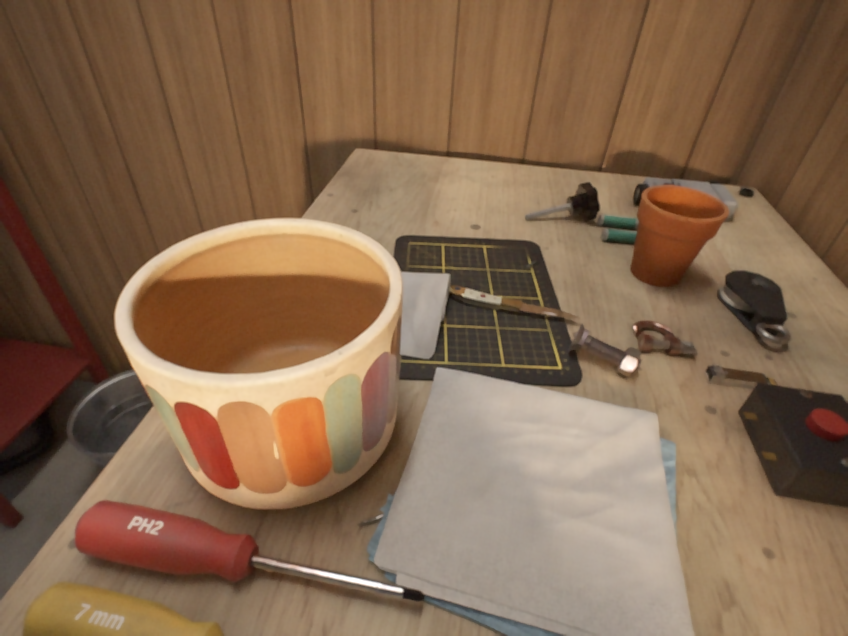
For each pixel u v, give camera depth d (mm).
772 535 302
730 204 623
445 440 340
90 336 1413
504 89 796
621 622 252
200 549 260
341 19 775
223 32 820
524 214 638
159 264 288
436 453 331
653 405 383
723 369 407
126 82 907
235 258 334
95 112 957
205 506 304
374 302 334
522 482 316
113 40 862
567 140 828
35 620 230
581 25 722
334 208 633
